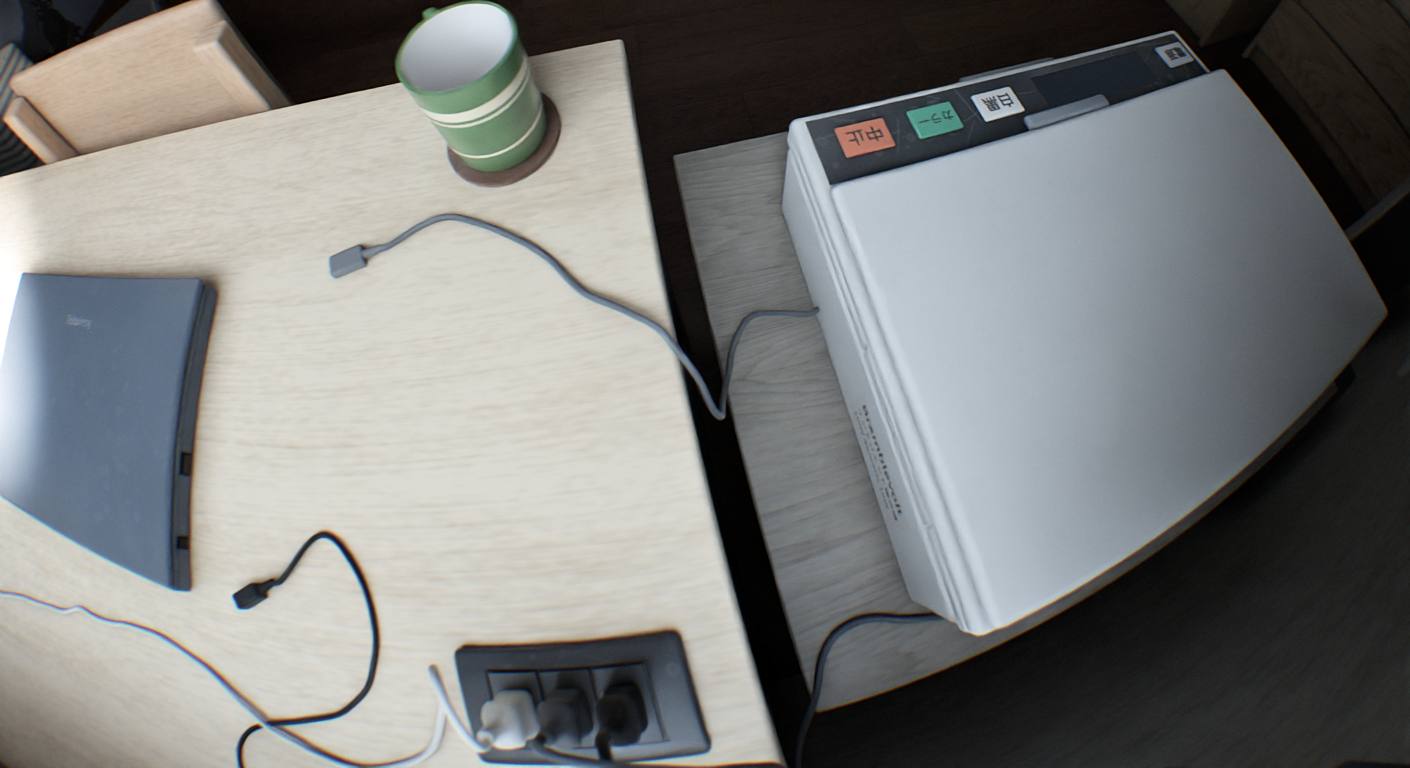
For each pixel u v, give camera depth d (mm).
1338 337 228
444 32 350
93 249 292
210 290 281
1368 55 963
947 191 326
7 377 168
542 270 325
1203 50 1446
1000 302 277
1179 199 312
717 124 1288
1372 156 966
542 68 437
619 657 179
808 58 1424
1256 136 342
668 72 1395
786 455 350
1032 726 236
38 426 158
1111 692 231
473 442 253
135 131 410
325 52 1454
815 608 276
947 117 379
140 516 155
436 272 320
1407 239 522
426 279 316
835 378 387
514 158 361
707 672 179
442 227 342
